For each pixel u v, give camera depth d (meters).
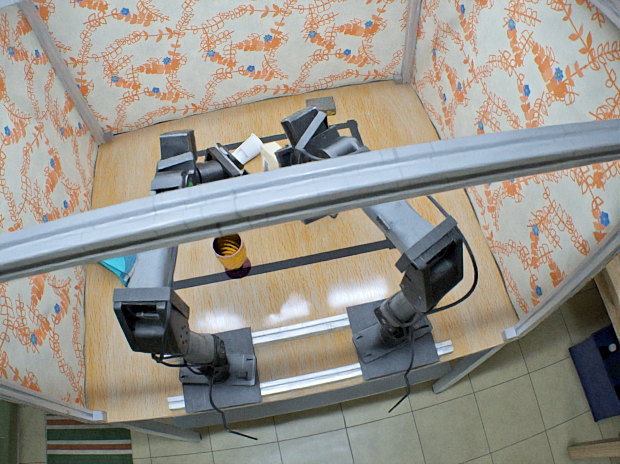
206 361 0.837
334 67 1.414
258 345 1.043
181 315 0.647
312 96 1.476
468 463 1.633
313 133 0.722
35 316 0.860
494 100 0.951
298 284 1.130
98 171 1.369
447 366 1.642
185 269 1.168
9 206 0.825
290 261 1.164
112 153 1.406
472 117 1.090
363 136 1.370
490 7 0.826
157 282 0.608
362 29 1.291
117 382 1.014
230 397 0.957
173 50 1.217
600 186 0.633
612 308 1.279
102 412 0.950
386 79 1.504
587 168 0.663
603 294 1.328
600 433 1.612
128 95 1.318
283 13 1.188
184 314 0.652
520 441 1.653
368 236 1.190
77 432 1.758
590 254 0.654
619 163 0.569
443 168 0.306
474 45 0.960
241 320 1.089
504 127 0.938
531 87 0.780
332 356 1.031
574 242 0.748
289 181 0.311
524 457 1.613
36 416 1.795
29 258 0.289
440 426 1.731
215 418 1.588
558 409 1.702
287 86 1.449
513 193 0.959
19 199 0.870
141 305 0.633
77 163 1.237
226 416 1.591
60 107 1.152
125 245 0.309
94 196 1.317
